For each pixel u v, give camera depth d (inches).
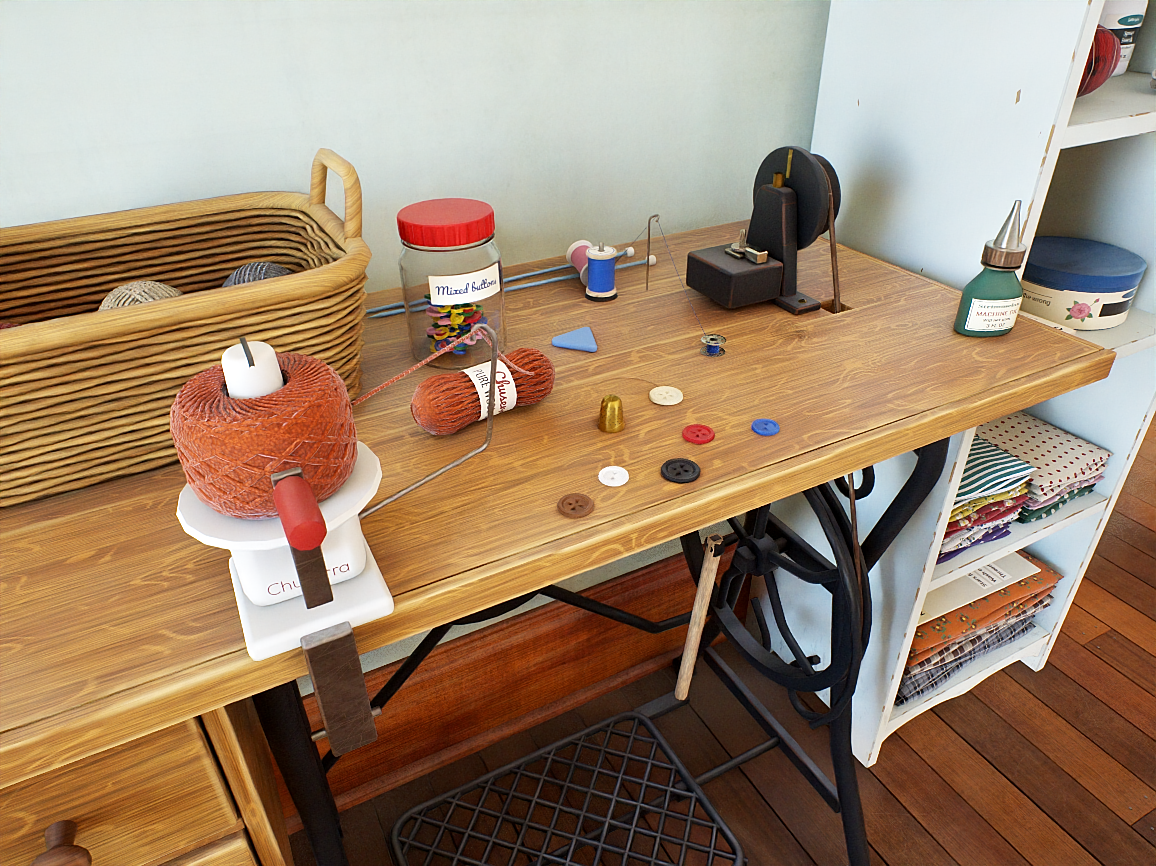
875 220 34.38
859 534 40.59
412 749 44.97
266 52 26.32
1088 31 25.20
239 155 27.39
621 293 29.50
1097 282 36.13
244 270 23.82
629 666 51.01
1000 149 28.48
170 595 16.15
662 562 48.38
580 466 19.83
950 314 27.28
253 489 13.17
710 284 27.68
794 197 26.95
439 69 29.13
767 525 37.88
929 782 44.48
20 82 23.73
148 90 25.30
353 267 19.67
